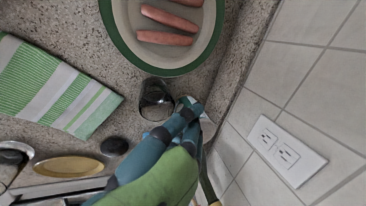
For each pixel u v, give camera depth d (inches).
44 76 10.37
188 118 5.13
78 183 17.88
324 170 6.85
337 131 6.51
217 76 15.57
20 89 10.27
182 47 12.75
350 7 6.38
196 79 15.33
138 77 13.12
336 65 6.69
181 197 3.78
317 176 7.09
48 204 18.96
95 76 11.87
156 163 3.70
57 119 12.38
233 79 12.98
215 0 11.10
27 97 10.75
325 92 7.01
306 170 7.39
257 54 11.15
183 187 3.80
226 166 13.81
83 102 12.38
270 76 9.94
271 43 10.04
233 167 12.87
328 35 7.05
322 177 6.90
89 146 15.52
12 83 9.90
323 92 7.09
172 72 13.16
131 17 10.33
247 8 11.89
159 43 11.38
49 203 18.92
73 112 12.58
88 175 16.96
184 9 11.16
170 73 13.14
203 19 12.00
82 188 19.43
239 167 12.16
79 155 15.46
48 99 11.31
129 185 3.20
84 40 10.31
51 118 12.11
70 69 10.61
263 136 10.06
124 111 14.58
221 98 14.57
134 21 10.52
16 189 15.43
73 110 12.47
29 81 10.19
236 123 12.88
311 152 7.24
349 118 6.17
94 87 11.97
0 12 8.31
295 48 8.49
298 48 8.33
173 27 11.09
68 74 10.75
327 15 7.14
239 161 12.21
